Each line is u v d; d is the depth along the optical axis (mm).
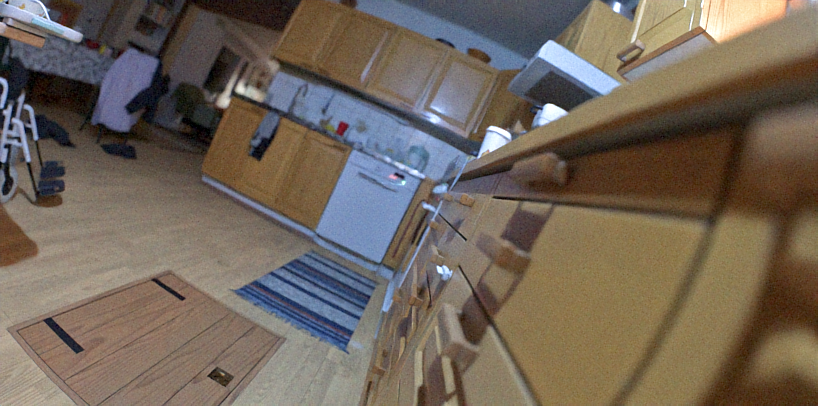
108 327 816
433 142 3239
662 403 104
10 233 802
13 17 311
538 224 331
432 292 719
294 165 2762
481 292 409
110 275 1037
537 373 207
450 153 3244
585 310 190
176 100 5138
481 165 744
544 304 246
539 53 1415
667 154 166
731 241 102
